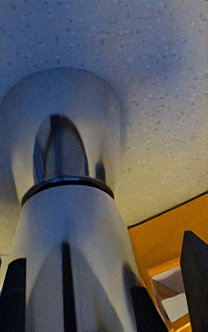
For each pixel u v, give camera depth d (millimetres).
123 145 146
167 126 141
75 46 110
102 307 70
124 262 82
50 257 79
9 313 73
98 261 79
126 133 141
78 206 91
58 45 109
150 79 123
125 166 155
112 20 105
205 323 69
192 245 78
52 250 81
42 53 111
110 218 92
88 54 113
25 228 90
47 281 75
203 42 114
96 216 90
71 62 115
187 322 150
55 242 82
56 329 66
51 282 74
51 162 100
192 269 78
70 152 102
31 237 86
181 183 169
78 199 93
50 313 69
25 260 82
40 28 104
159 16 106
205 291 69
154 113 135
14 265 83
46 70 115
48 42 108
